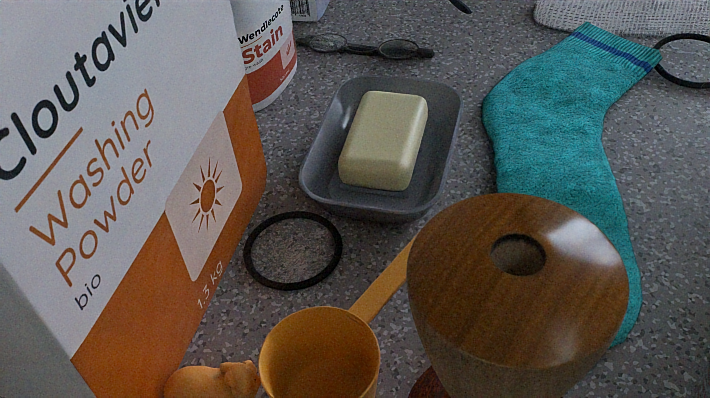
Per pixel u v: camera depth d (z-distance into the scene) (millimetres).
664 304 362
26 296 233
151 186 300
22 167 221
